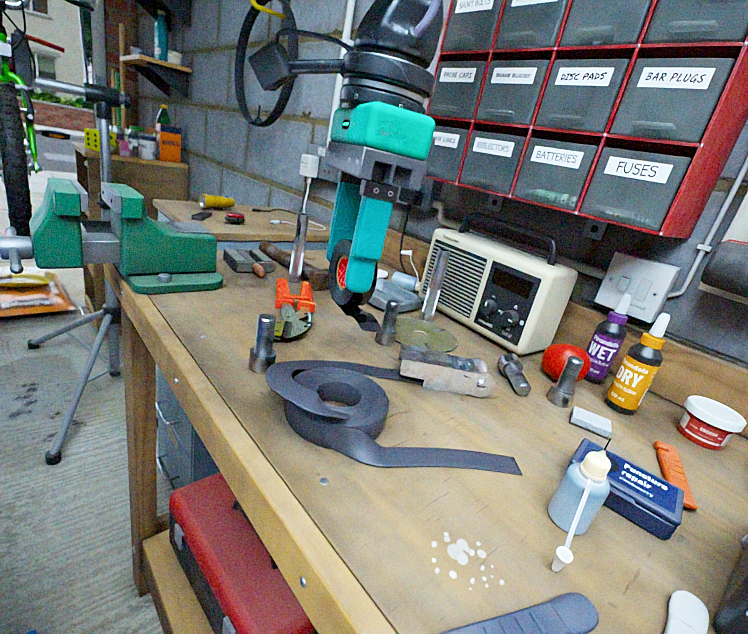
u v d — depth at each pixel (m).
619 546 0.324
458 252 0.705
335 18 1.103
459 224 0.851
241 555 0.798
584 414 0.489
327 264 0.921
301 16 1.217
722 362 0.549
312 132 1.238
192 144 1.998
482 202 0.826
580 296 0.702
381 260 1.036
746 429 0.536
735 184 0.529
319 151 1.151
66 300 2.238
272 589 0.749
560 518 0.327
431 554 0.284
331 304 0.696
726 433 0.480
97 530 1.161
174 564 0.915
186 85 1.946
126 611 0.988
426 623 0.240
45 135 1.452
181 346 0.475
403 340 0.611
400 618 0.240
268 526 0.306
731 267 0.462
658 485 0.364
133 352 0.758
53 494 1.236
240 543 0.821
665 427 0.523
